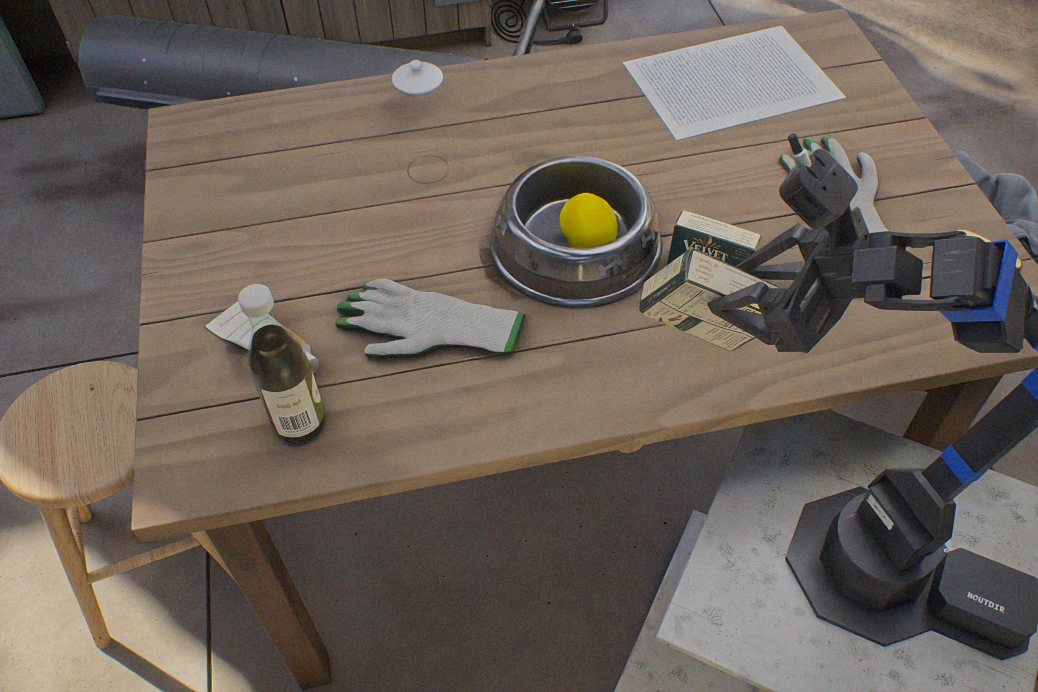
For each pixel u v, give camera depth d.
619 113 1.496
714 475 1.937
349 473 1.104
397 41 2.816
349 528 1.878
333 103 1.524
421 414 1.153
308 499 1.091
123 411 1.518
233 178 1.419
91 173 2.535
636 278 1.258
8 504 1.925
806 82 1.535
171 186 1.411
